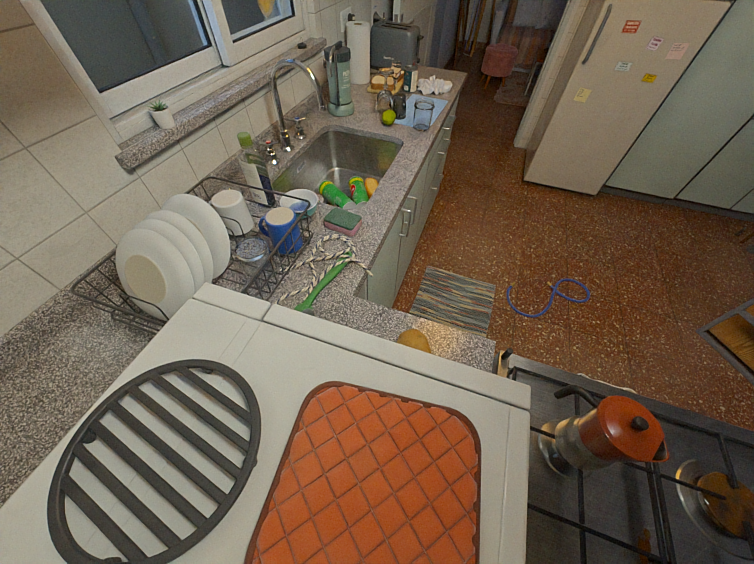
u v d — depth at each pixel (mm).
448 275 1945
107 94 713
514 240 2178
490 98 3707
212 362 336
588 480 553
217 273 700
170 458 280
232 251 819
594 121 2091
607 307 1839
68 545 241
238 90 936
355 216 872
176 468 290
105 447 299
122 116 763
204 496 277
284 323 392
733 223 2362
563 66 2306
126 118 757
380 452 293
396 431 304
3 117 520
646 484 551
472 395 340
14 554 250
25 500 272
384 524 259
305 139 1197
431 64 3366
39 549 252
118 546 242
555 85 2398
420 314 1759
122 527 263
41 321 636
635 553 492
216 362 337
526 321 1762
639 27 1698
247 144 783
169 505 272
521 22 4084
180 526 264
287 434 311
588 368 1595
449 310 1787
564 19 2229
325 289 749
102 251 730
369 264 813
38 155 575
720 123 1947
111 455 295
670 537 479
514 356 689
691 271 2039
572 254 2107
